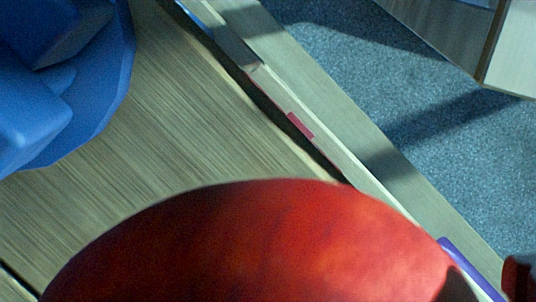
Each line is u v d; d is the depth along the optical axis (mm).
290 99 722
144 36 333
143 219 111
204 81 338
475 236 1153
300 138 366
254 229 101
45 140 247
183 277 96
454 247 1115
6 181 352
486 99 1240
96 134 333
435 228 1151
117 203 353
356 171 739
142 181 350
